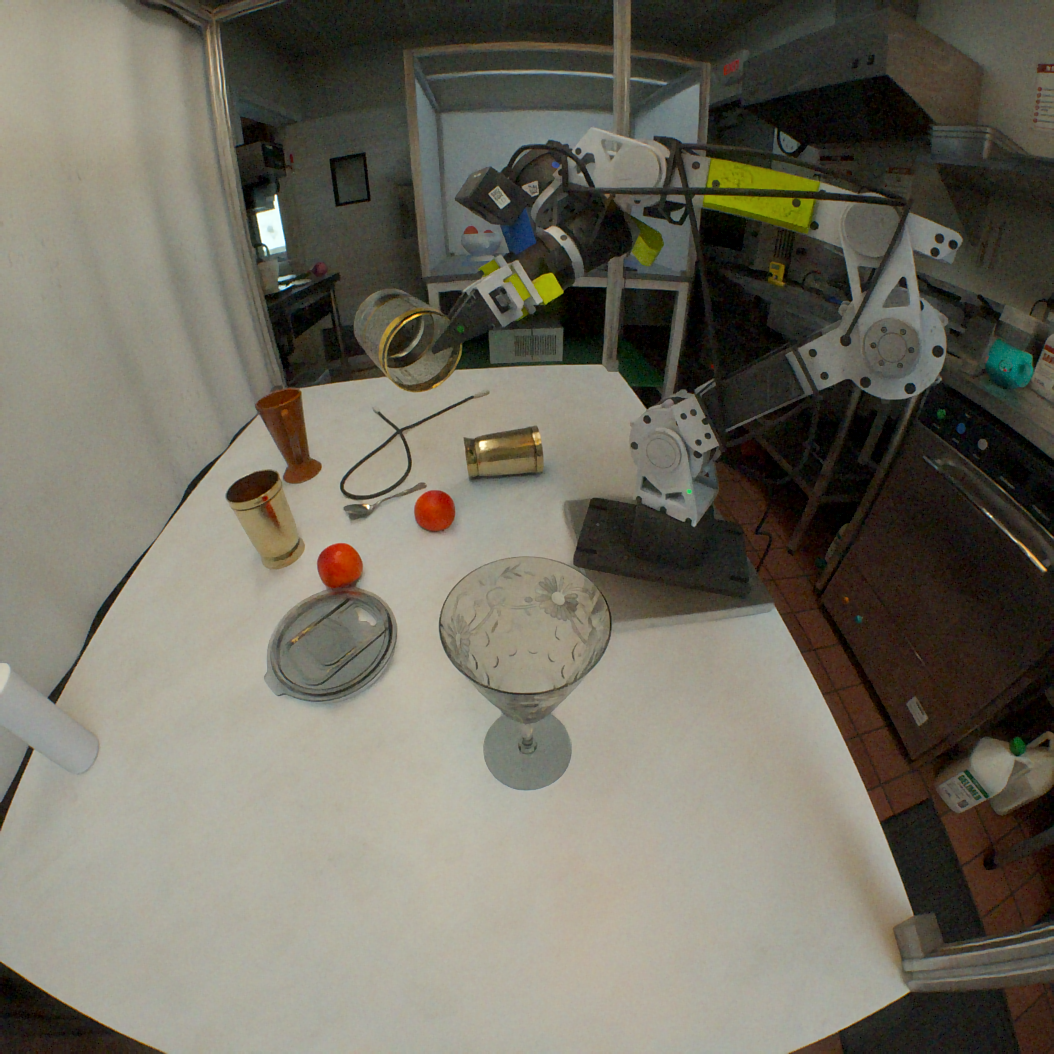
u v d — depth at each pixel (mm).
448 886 264
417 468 701
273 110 1755
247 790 310
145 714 354
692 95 1293
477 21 1727
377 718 374
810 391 287
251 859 264
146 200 459
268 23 1268
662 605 448
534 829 298
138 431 546
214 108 538
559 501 621
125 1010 139
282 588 501
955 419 694
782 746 332
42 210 275
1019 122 455
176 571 524
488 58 2038
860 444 1535
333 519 604
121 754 314
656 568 477
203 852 260
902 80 589
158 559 545
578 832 295
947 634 748
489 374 1028
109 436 475
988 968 99
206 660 414
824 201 204
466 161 2153
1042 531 495
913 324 203
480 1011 193
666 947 221
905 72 568
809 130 1307
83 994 134
